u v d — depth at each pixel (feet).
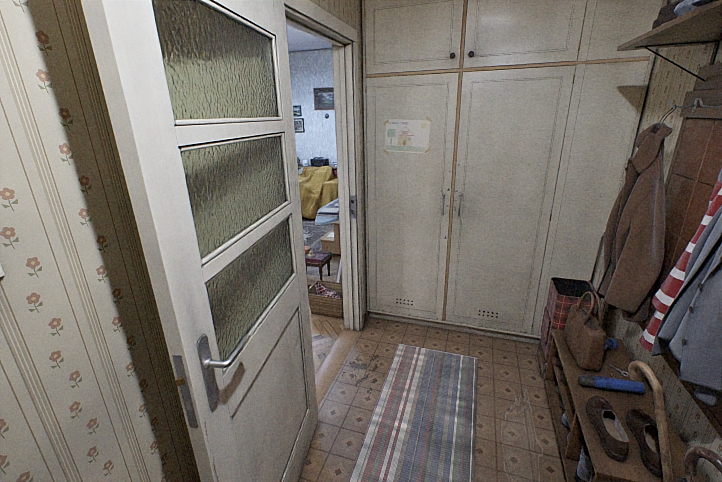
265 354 3.955
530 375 7.372
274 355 4.323
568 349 5.868
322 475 5.435
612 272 5.395
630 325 5.931
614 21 5.904
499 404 6.664
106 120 2.506
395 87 7.369
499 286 8.049
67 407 2.424
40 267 2.199
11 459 2.142
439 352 8.136
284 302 4.508
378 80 7.433
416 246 8.390
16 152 2.035
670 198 4.967
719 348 3.213
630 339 5.885
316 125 19.622
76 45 2.282
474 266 8.086
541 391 6.945
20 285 2.109
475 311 8.445
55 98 2.197
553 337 6.268
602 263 7.186
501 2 6.313
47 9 2.117
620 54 6.019
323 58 18.295
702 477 3.792
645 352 5.366
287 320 4.639
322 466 5.575
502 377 7.337
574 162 6.766
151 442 3.124
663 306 4.062
